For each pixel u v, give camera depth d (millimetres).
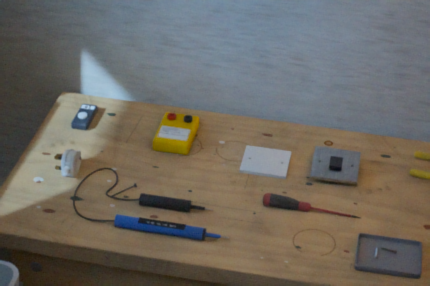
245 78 1946
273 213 1698
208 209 1680
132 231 1636
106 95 2029
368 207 1725
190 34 1915
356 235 1656
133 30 1934
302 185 1773
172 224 1622
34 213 1664
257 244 1623
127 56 1969
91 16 1934
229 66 1938
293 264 1584
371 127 1952
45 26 1966
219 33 1902
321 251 1615
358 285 1546
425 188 1783
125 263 1600
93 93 2032
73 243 1602
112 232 1631
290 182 1779
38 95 2061
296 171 1810
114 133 1890
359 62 1879
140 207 1694
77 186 1732
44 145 1843
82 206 1688
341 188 1771
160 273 1598
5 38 1999
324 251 1615
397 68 1870
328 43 1870
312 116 1964
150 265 1592
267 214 1694
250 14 1867
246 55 1917
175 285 1630
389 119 1934
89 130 1895
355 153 1819
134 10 1909
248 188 1757
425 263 1599
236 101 1978
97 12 1927
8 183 1734
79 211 1675
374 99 1916
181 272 1588
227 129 1922
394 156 1869
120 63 1981
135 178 1767
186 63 1952
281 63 1912
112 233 1629
